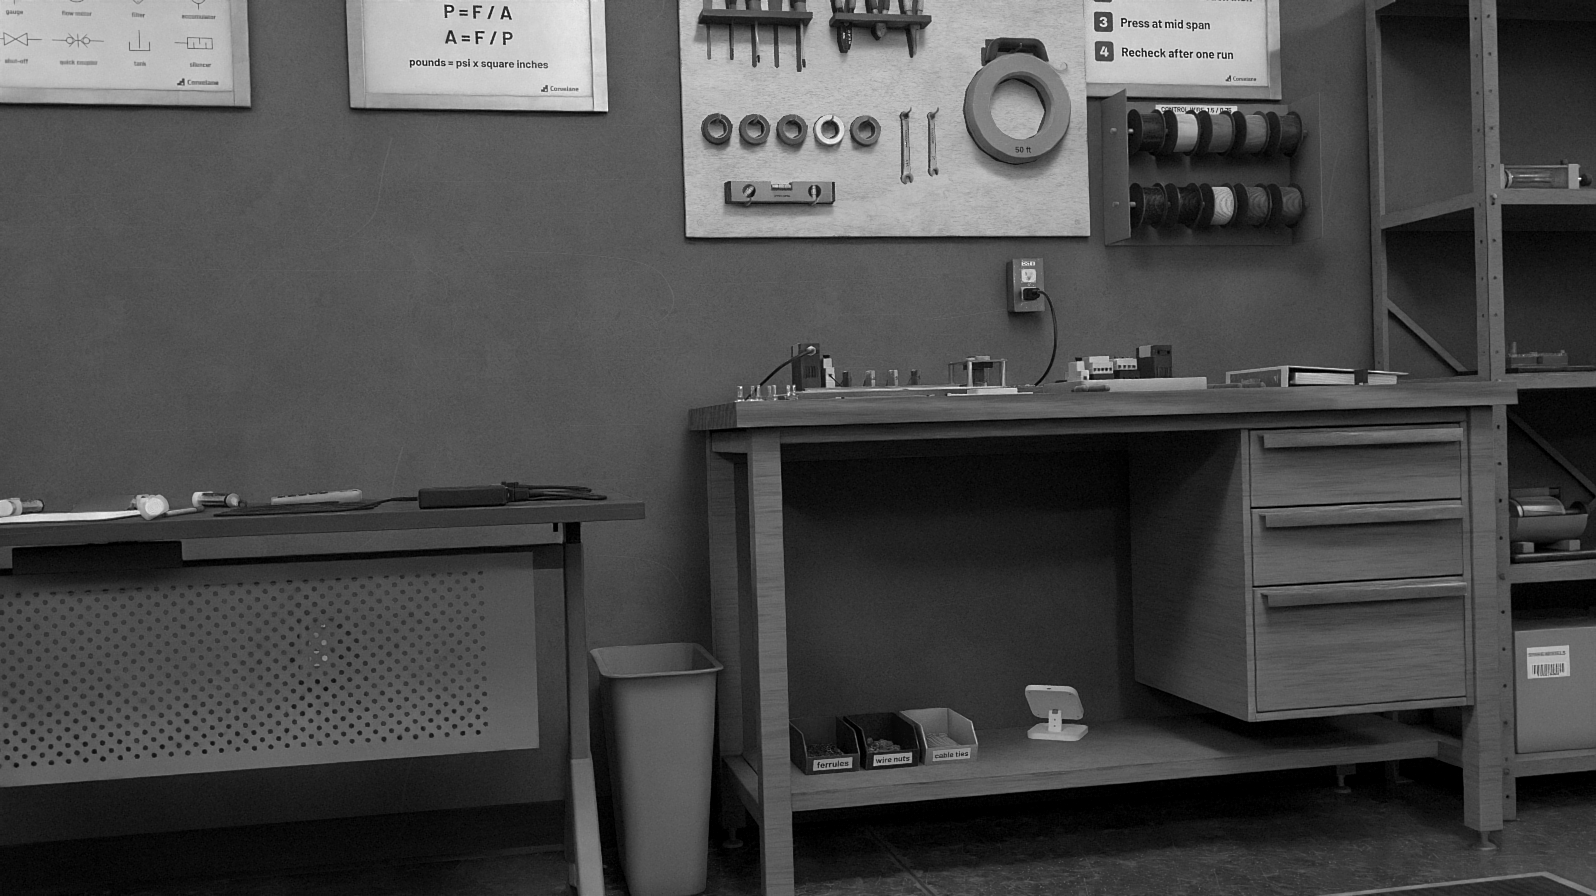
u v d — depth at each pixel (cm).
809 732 298.3
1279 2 338.5
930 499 322.0
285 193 293.7
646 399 309.0
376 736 221.4
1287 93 339.1
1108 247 330.2
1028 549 326.8
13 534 198.4
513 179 302.9
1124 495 331.5
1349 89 342.4
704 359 311.4
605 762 307.7
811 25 314.1
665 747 268.1
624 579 308.3
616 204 307.4
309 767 295.5
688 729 268.8
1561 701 313.2
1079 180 327.0
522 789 304.2
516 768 303.9
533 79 303.0
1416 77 346.0
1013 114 323.7
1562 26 354.1
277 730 218.5
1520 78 351.8
